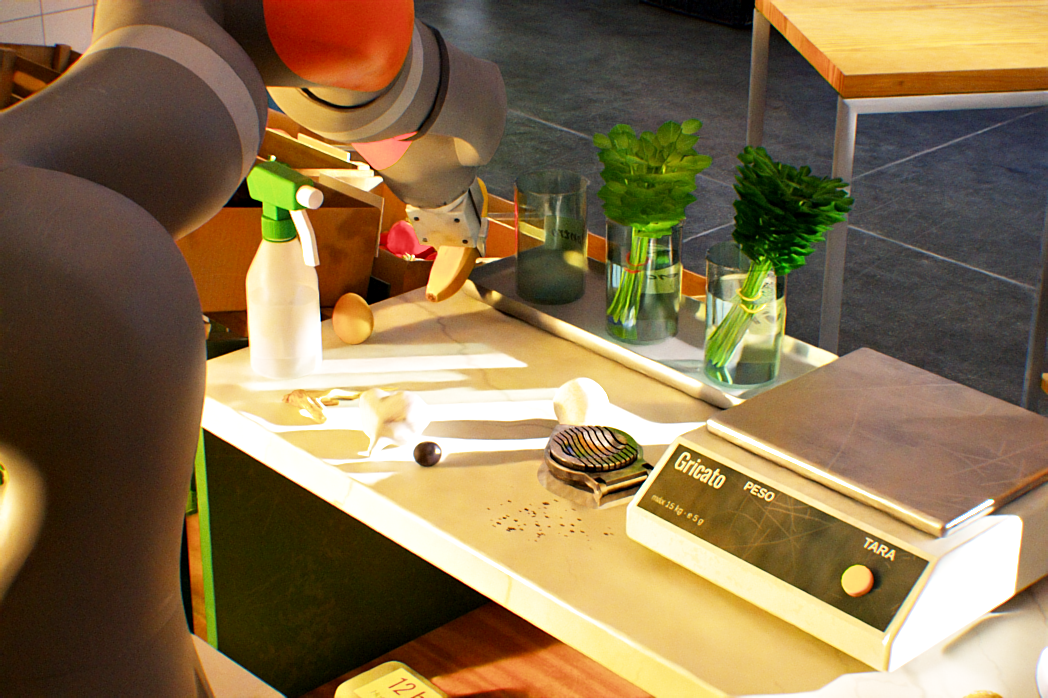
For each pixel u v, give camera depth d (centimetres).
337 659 221.8
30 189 110.7
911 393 168.4
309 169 262.7
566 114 573.1
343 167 274.5
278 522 208.8
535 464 178.4
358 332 200.1
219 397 190.7
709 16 666.6
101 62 126.3
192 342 113.6
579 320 207.6
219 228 200.8
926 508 149.9
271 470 205.7
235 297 205.1
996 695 138.2
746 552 154.5
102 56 127.1
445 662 225.4
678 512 159.7
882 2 305.7
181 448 115.2
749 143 323.8
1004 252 475.0
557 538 166.2
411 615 228.3
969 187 517.3
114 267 109.2
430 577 228.6
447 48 173.9
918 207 503.3
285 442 182.5
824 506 153.5
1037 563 156.7
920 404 166.4
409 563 225.3
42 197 110.3
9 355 107.4
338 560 217.0
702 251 474.5
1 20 321.8
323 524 213.6
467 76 175.5
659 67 617.9
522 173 525.5
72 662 116.7
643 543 162.3
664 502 161.0
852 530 151.0
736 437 161.8
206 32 131.6
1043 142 551.5
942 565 146.1
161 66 126.5
